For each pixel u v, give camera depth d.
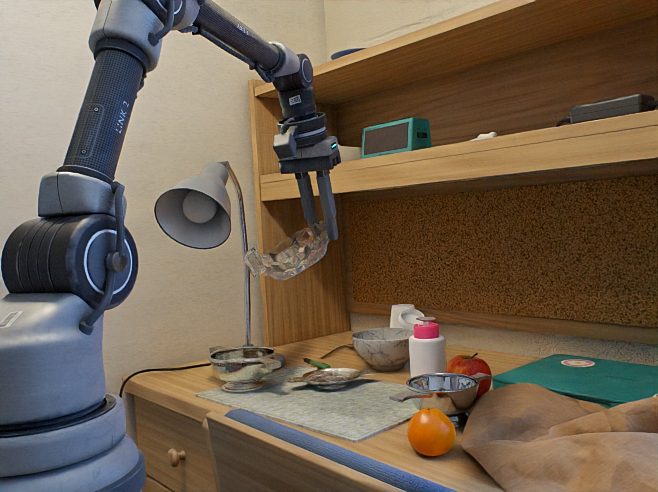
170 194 1.077
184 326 1.351
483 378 0.899
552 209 1.156
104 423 0.436
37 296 0.453
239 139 1.445
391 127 1.178
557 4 0.912
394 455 0.752
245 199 1.455
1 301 0.461
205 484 1.049
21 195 1.139
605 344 1.118
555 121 1.146
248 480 0.740
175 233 1.097
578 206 1.118
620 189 1.061
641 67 1.028
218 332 1.406
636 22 1.029
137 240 1.283
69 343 0.427
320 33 1.607
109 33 0.524
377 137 1.205
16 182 1.134
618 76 1.056
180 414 1.101
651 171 1.027
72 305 0.441
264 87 1.396
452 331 1.375
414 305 1.430
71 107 1.198
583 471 0.628
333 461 0.607
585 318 1.124
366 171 1.172
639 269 1.047
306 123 0.841
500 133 1.235
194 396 1.070
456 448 0.763
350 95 1.481
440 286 1.368
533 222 1.188
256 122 1.429
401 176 1.107
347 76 1.285
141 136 1.290
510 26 1.006
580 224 1.118
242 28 0.706
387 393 1.006
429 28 1.037
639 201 1.039
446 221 1.343
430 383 0.908
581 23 1.014
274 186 1.395
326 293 1.565
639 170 1.041
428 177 1.061
